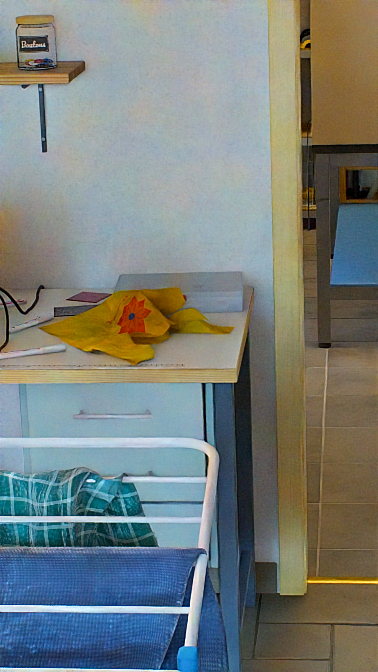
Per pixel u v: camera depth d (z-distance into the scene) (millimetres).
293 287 3639
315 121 5523
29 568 1732
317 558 4056
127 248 3663
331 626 3697
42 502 1864
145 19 3513
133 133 3587
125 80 3555
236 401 3661
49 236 3672
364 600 3816
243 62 3520
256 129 3559
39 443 1954
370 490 4471
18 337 3315
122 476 1872
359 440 4852
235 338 3255
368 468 4630
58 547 1743
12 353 3174
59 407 3147
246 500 3727
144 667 1743
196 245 3646
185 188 3611
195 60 3529
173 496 3178
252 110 3548
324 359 5639
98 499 1896
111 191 3629
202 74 3536
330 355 5681
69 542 1862
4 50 3561
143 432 3146
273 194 3583
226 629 3261
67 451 3172
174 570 1718
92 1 3513
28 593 1735
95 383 3126
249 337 3647
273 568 3843
